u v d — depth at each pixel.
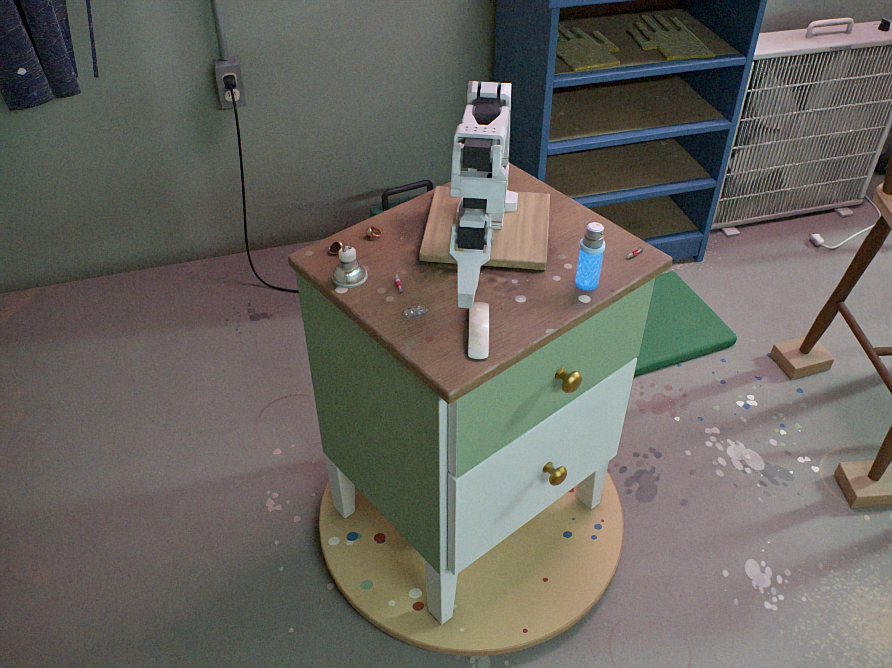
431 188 2.046
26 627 1.454
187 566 1.550
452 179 0.894
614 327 1.200
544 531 1.556
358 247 1.204
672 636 1.445
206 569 1.545
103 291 2.150
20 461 1.733
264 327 2.046
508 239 1.193
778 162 2.229
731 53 1.866
